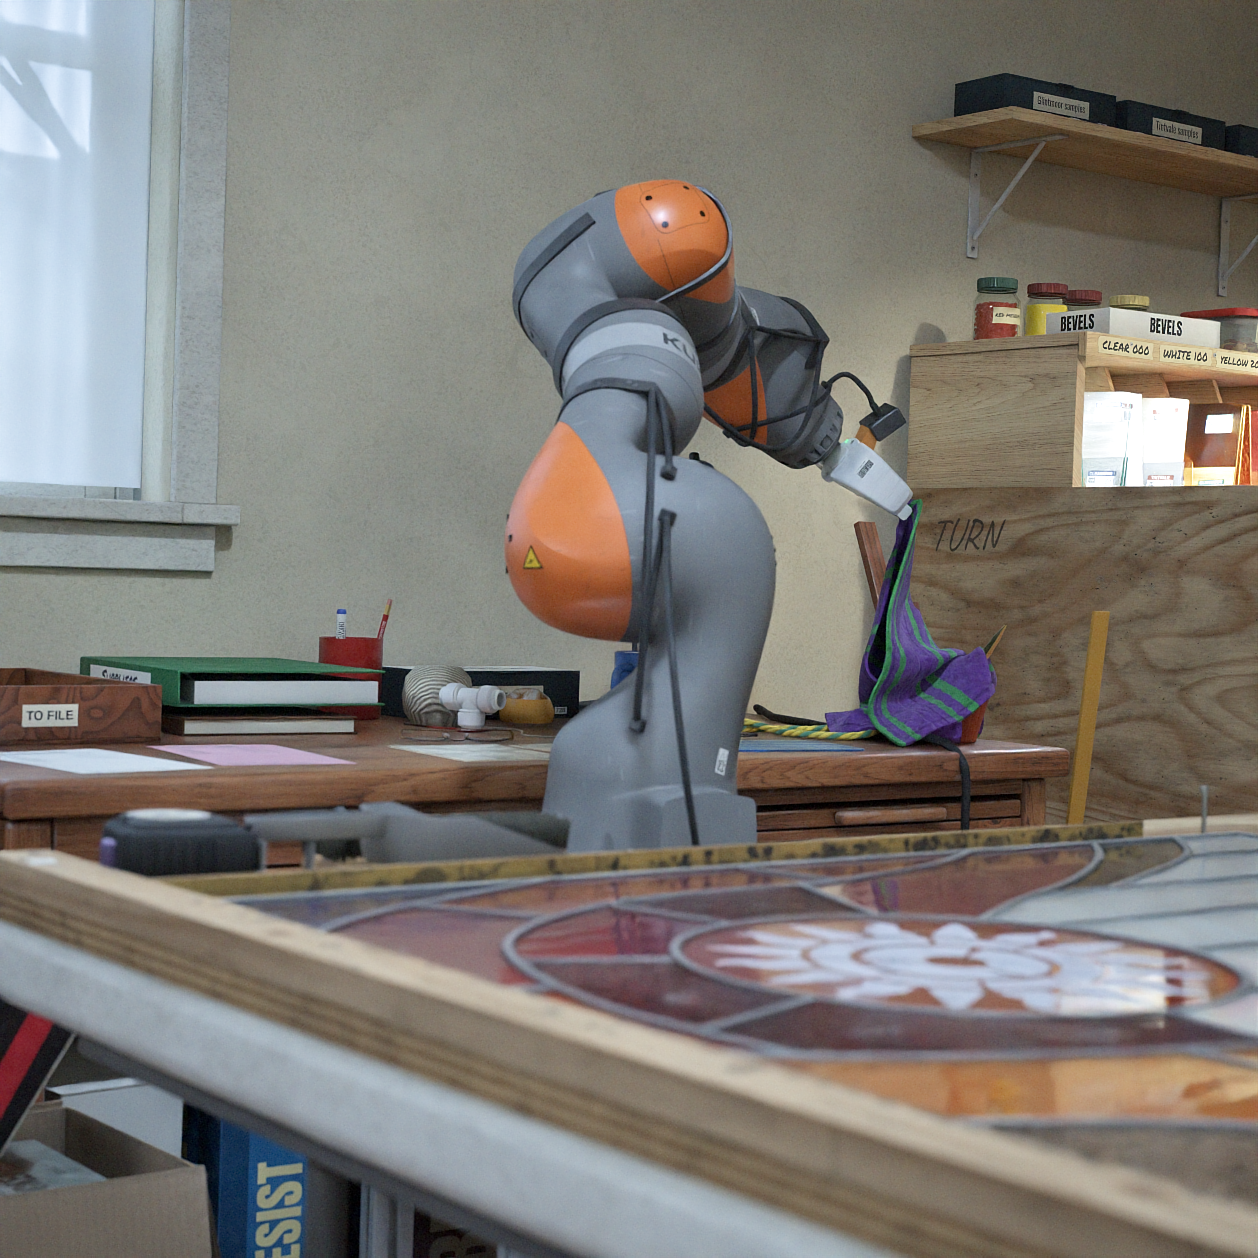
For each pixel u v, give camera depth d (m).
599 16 3.176
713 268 2.322
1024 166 3.533
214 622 2.859
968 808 2.629
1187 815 3.032
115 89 2.789
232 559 2.870
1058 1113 0.848
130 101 2.795
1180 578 3.081
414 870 1.367
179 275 2.801
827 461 2.791
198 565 2.827
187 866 1.319
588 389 2.124
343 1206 1.322
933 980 1.119
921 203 3.561
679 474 2.019
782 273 3.396
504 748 2.454
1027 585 3.301
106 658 2.687
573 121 3.157
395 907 1.280
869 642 2.787
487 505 3.097
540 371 3.141
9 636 2.699
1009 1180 0.698
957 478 3.450
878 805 2.612
